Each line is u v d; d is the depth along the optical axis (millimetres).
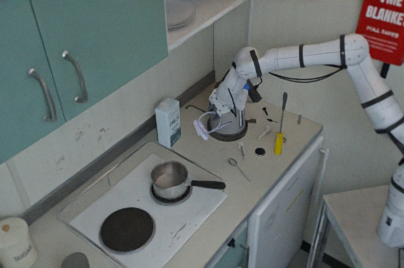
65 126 1546
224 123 1844
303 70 1873
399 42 1527
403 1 1452
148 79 1815
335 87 1821
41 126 1077
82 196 1673
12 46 936
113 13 1122
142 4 1194
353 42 1298
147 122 1901
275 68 1395
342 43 1306
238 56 1431
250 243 1785
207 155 1827
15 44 939
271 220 1808
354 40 1295
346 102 1826
